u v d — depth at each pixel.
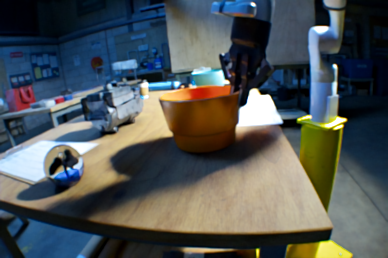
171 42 2.515
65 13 5.406
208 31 2.405
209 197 0.298
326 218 0.221
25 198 0.317
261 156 0.399
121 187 0.344
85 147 0.540
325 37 0.600
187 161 0.416
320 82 0.657
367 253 0.849
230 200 0.285
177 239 0.244
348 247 0.925
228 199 0.288
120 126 0.722
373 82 4.323
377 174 1.473
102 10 5.241
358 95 4.328
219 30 2.381
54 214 0.278
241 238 0.228
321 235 0.211
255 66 0.381
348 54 4.379
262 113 0.679
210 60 2.514
